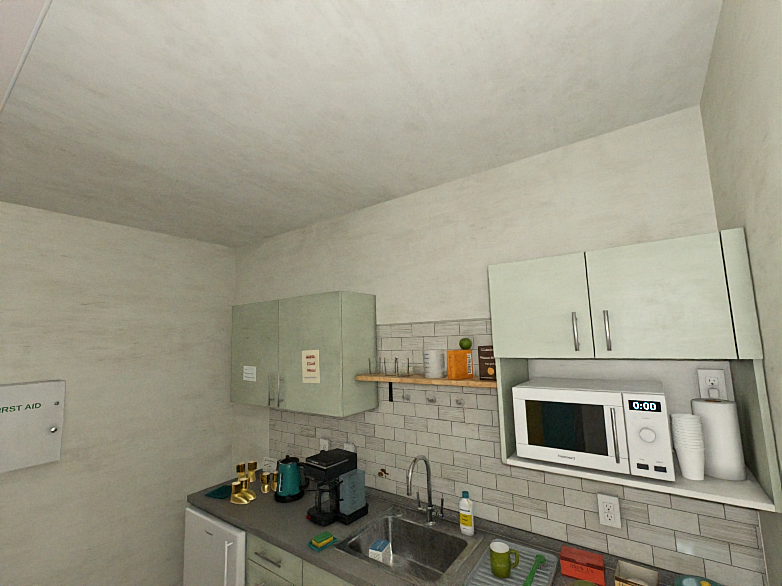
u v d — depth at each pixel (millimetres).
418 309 2103
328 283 2562
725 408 1125
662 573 1358
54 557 2152
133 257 2637
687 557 1326
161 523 2620
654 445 1107
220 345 3106
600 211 1587
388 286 2245
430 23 1008
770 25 691
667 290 1094
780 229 759
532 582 1373
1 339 2061
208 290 3067
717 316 1023
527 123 1503
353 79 1215
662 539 1371
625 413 1157
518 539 1668
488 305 1855
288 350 2244
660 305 1102
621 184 1547
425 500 1972
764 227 853
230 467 3075
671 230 1434
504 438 1366
